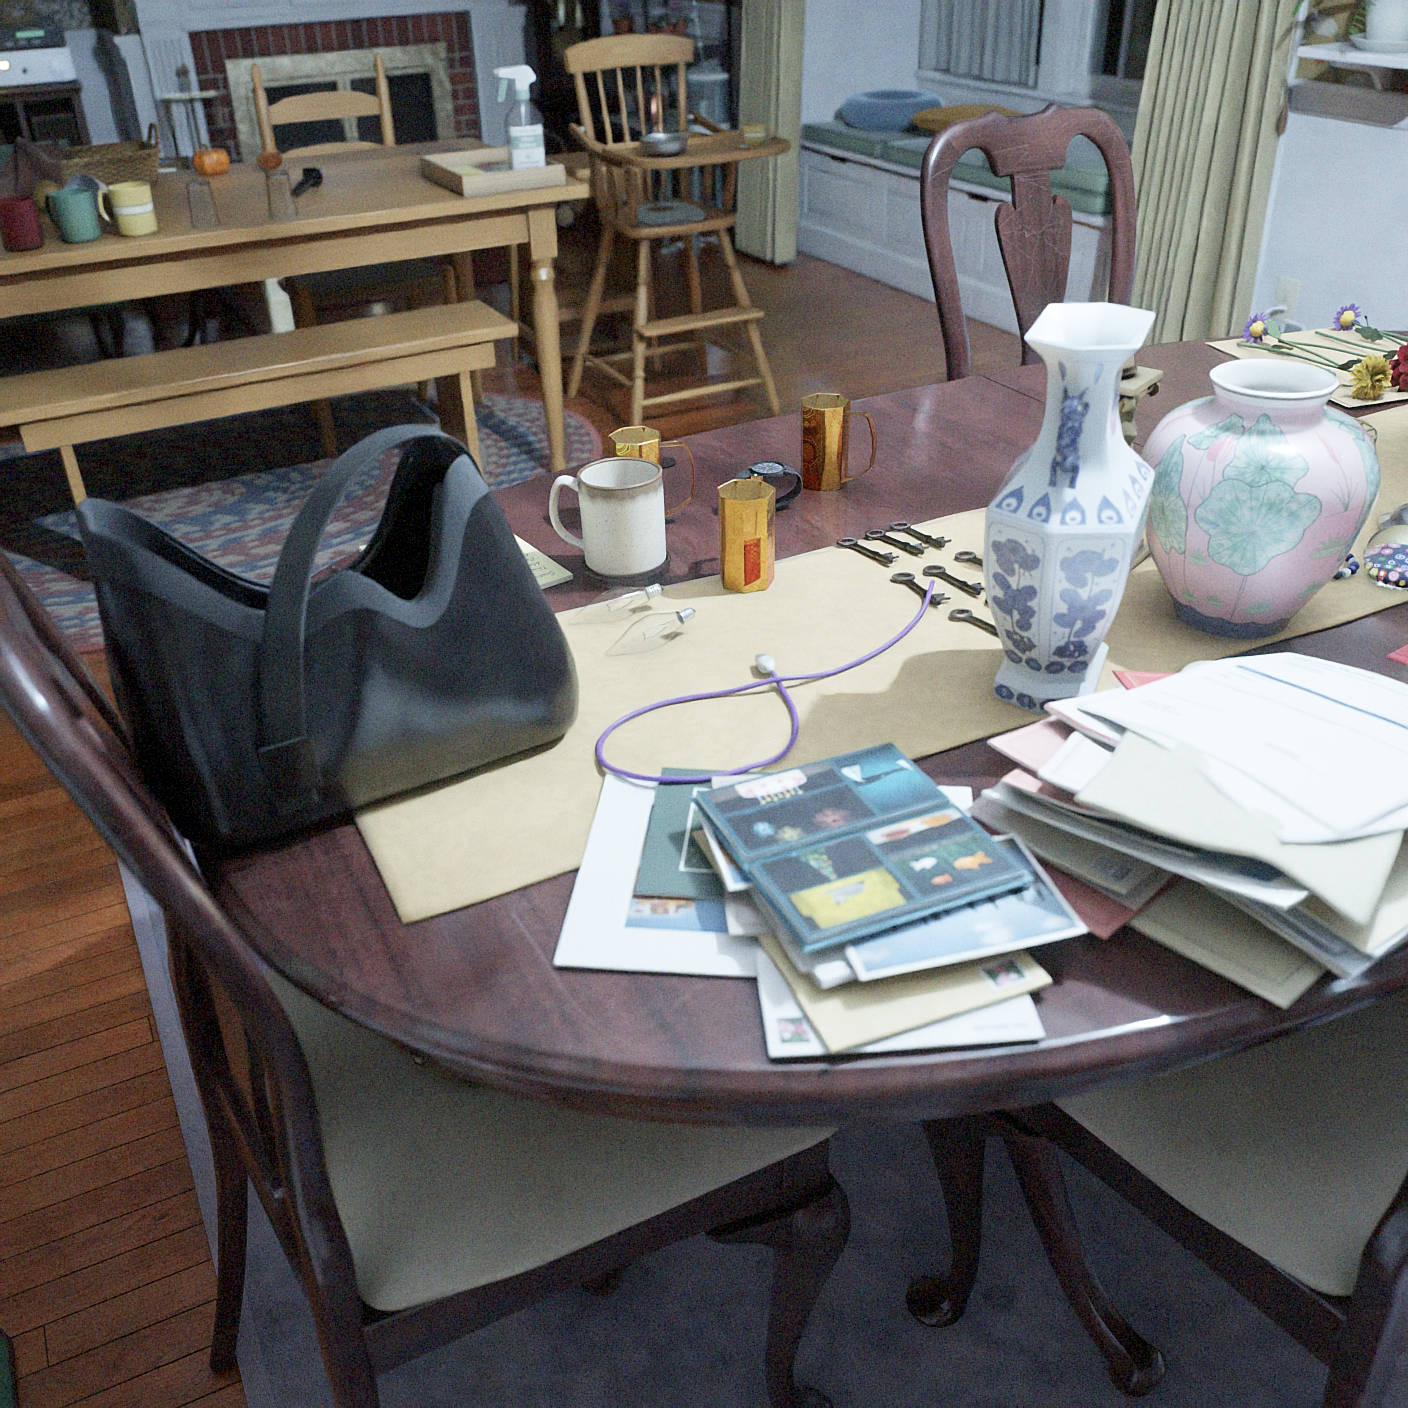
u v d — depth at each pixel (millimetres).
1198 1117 1113
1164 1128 1115
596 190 3806
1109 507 1022
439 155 3376
